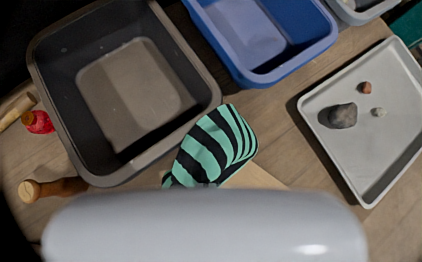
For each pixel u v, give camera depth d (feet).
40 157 1.110
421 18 1.846
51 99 0.884
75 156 0.834
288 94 1.471
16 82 1.309
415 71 1.666
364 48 1.703
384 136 1.499
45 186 0.775
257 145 1.247
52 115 0.860
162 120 1.278
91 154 0.934
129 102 1.275
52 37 0.983
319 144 1.407
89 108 1.219
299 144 1.384
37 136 1.137
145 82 1.325
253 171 1.277
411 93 1.657
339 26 1.505
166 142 0.912
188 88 1.330
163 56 1.381
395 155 1.472
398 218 4.040
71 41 1.081
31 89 1.201
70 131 0.883
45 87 0.891
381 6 1.376
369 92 1.511
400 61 1.725
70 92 1.113
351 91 1.555
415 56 5.372
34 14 1.031
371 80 1.616
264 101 1.428
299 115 1.441
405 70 1.713
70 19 0.992
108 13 1.107
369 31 1.769
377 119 1.528
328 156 1.394
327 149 1.301
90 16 1.047
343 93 1.539
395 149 1.486
